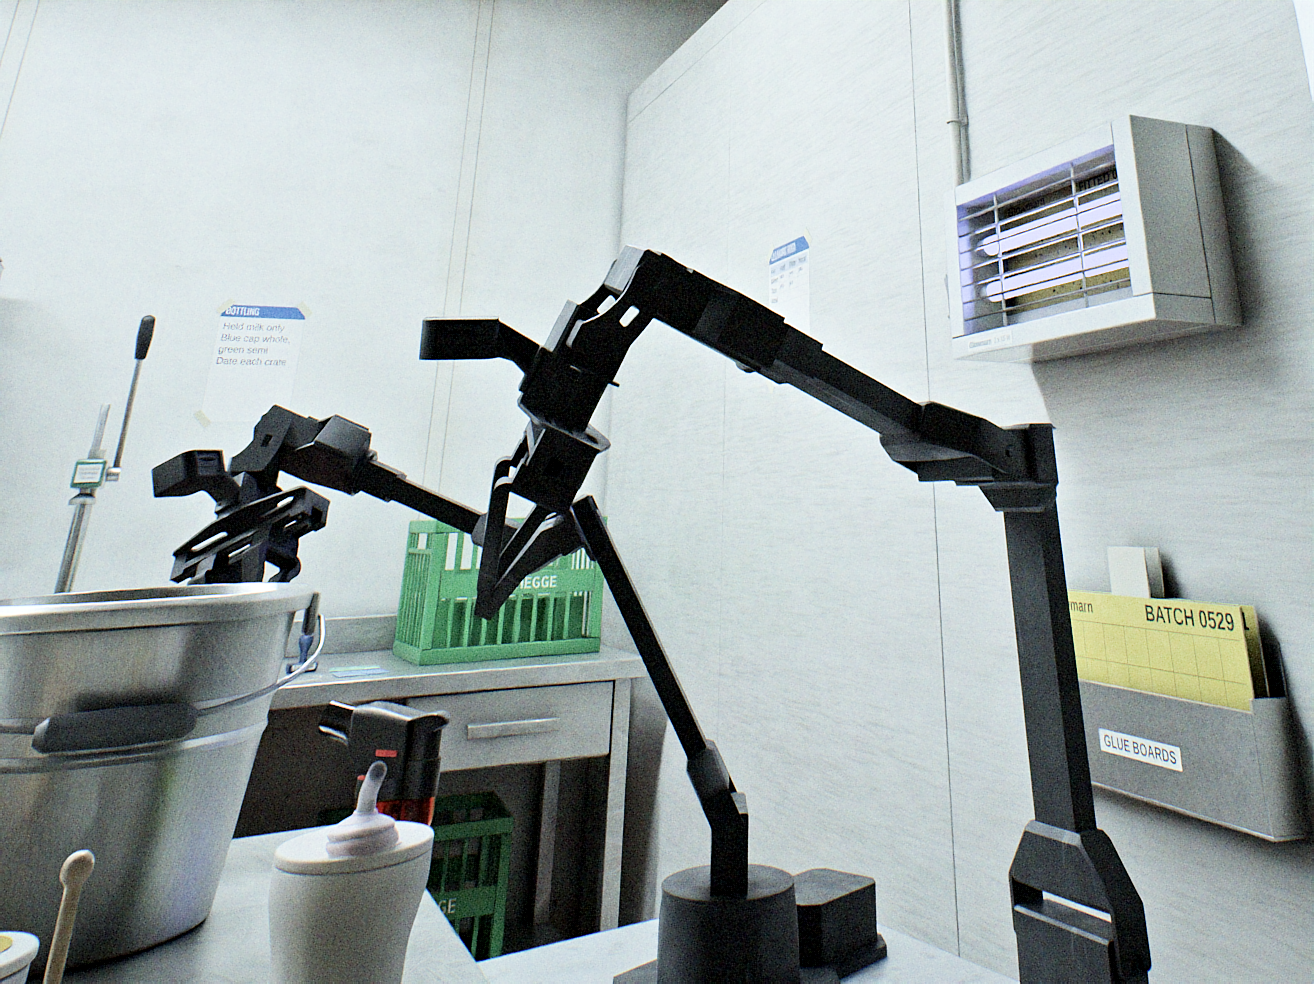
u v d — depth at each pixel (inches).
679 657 110.21
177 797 31.41
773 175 109.17
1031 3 76.09
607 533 47.49
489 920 108.08
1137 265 55.47
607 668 108.28
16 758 30.44
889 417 33.46
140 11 135.66
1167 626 55.36
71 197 126.19
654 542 120.95
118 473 107.61
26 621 31.02
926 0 88.59
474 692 104.07
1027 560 35.24
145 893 30.64
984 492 36.93
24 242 123.04
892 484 81.74
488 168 146.07
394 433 130.99
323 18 144.12
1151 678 55.78
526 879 121.98
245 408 125.86
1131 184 56.75
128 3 135.44
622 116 156.33
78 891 21.19
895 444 34.53
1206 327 56.35
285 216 134.22
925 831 72.23
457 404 134.79
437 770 27.64
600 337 29.91
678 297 31.12
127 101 131.72
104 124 129.96
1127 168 57.19
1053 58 72.96
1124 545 60.83
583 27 158.61
